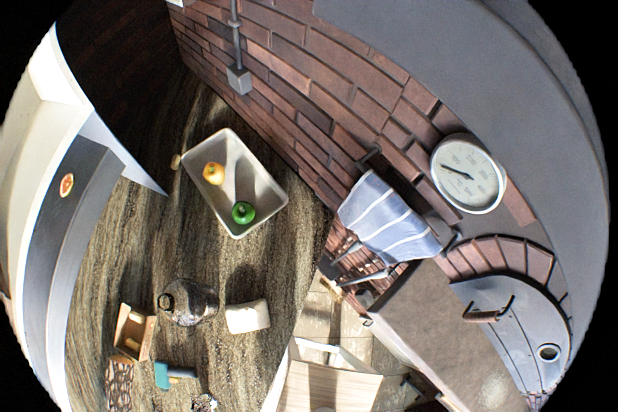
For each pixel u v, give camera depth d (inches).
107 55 22.56
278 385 48.88
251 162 33.37
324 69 16.03
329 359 56.52
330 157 24.51
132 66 29.20
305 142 25.94
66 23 9.41
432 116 12.12
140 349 23.63
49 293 14.97
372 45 2.32
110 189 23.53
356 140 19.29
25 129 12.07
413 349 17.39
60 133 11.73
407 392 53.26
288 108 23.78
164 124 35.24
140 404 20.91
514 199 9.88
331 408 28.02
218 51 26.73
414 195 17.42
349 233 32.82
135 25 24.03
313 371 30.02
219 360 24.91
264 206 31.56
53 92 11.28
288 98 22.40
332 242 40.85
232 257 29.23
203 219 30.53
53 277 15.77
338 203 28.89
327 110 19.23
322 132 22.23
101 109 27.23
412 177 16.42
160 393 22.22
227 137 34.66
